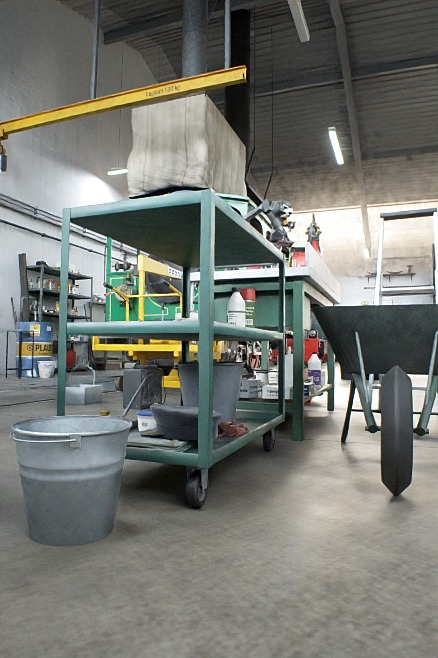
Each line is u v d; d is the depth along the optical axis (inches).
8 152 317.00
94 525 40.35
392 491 51.88
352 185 668.56
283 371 79.88
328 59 470.36
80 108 261.66
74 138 385.04
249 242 67.08
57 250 366.03
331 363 136.30
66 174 375.85
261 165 648.11
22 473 40.08
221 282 96.34
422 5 399.65
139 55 484.99
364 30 431.68
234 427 64.39
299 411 89.11
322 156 615.60
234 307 68.30
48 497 38.84
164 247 70.80
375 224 840.60
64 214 55.49
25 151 332.31
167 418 55.17
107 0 369.08
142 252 491.91
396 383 51.29
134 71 475.64
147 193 283.55
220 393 69.89
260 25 441.33
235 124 401.17
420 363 64.92
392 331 64.61
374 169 628.59
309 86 489.54
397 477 49.34
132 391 134.54
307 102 530.16
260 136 591.78
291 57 471.54
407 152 575.67
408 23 420.08
